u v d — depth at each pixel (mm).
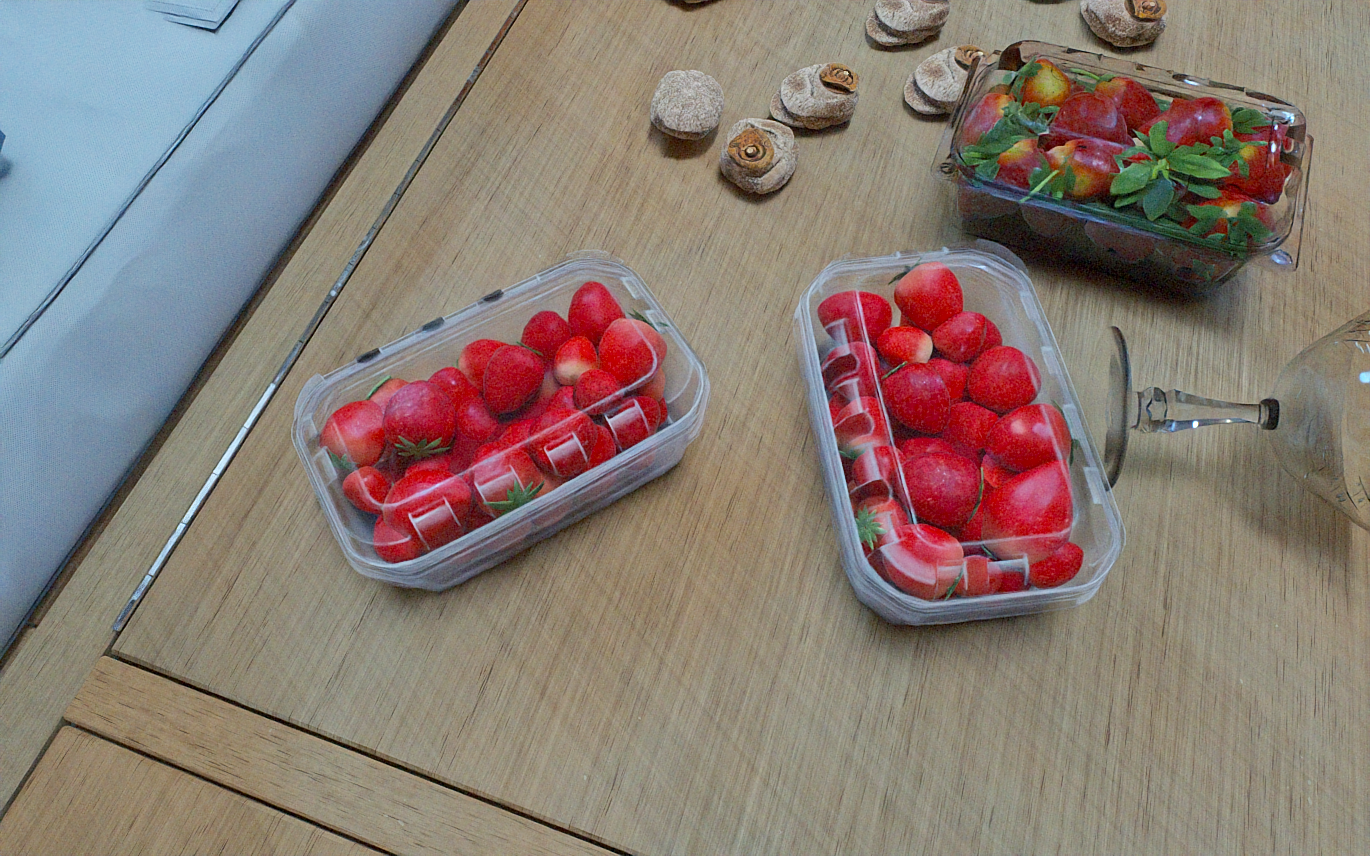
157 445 484
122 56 455
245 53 466
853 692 408
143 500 468
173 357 466
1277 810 378
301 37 492
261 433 485
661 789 391
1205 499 447
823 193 553
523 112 597
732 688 411
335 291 526
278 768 401
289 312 524
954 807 383
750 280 523
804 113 558
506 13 647
